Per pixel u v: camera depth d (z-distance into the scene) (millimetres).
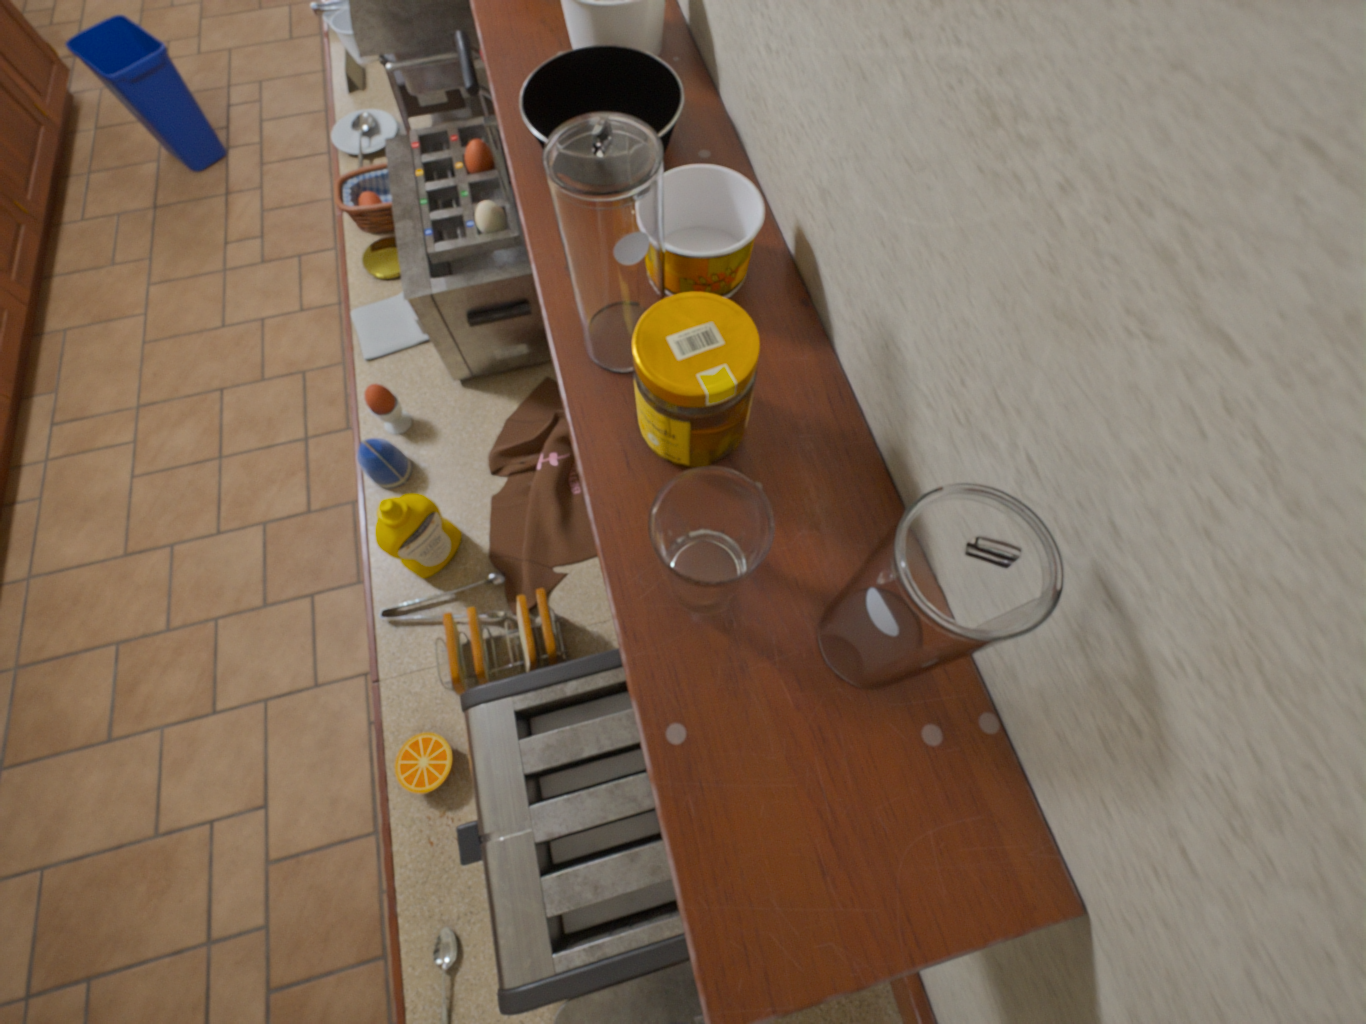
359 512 1019
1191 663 248
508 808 661
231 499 2015
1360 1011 215
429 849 827
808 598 428
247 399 2166
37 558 1939
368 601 960
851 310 466
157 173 2609
